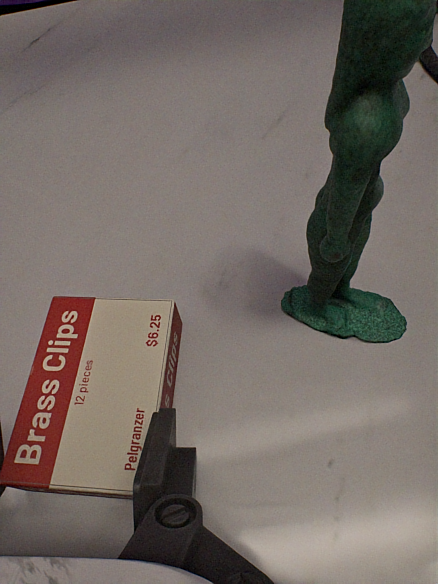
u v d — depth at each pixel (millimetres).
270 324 181
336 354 172
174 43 289
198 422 164
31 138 255
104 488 135
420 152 222
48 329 164
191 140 241
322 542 141
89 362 156
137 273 200
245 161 230
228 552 92
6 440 167
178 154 237
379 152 94
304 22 288
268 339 178
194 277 196
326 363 171
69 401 150
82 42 300
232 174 226
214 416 165
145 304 166
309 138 234
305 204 212
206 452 158
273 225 207
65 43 301
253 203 215
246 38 285
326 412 162
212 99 257
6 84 283
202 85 265
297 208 211
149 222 215
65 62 290
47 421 147
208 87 263
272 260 197
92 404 148
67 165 240
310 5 297
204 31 293
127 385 151
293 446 157
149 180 229
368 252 195
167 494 109
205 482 153
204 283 194
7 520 153
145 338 159
